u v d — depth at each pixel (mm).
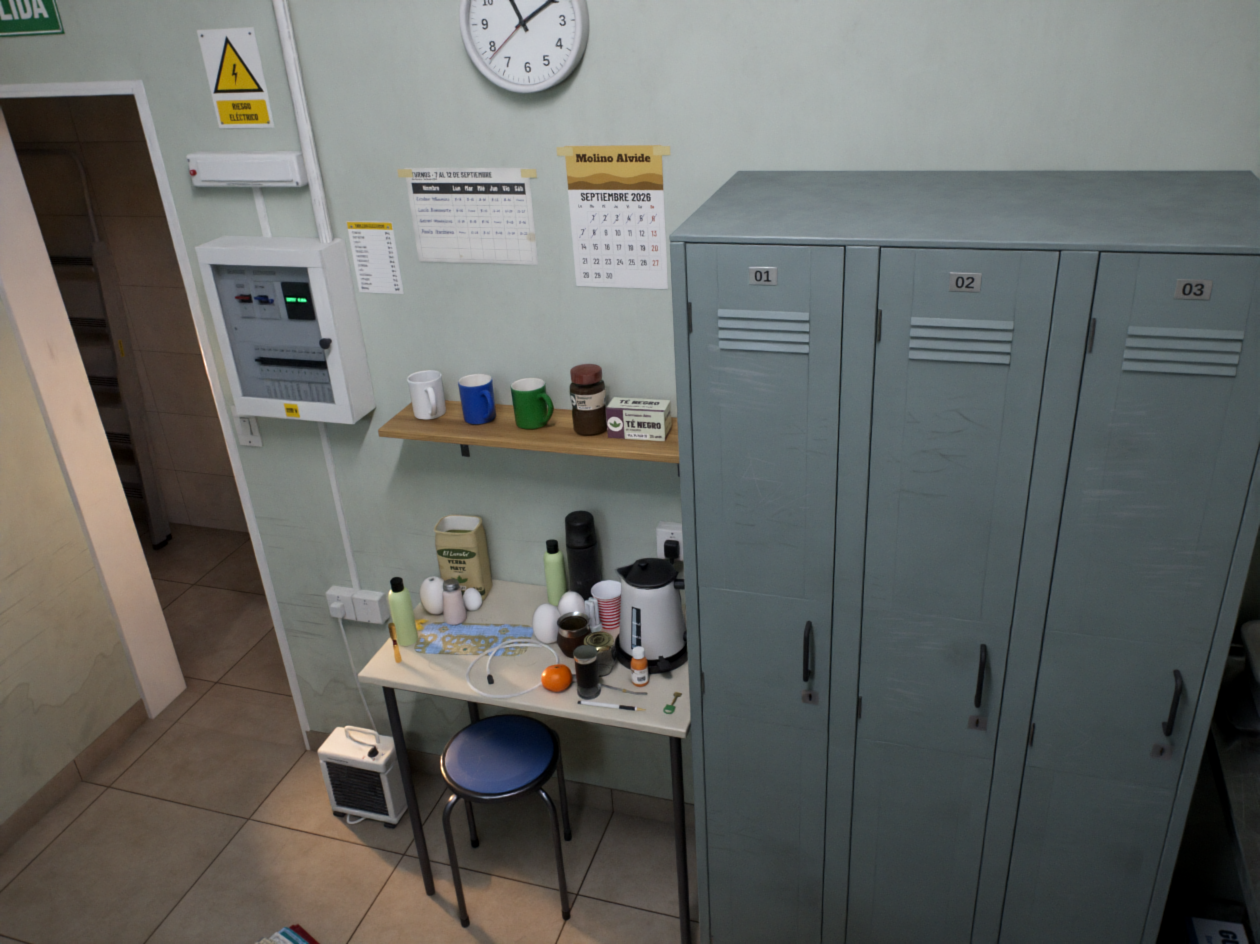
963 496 1654
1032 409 1555
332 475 2710
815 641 1870
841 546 1765
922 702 1857
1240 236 1409
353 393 2473
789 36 1893
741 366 1673
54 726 3098
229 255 2375
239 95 2301
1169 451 1520
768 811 2094
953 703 1837
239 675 3645
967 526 1675
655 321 2234
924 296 1530
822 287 1572
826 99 1922
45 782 3084
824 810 2046
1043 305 1483
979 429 1595
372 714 3105
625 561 2550
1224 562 1569
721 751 2061
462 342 2412
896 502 1695
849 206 1704
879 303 1556
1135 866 1872
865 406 1637
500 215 2234
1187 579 1599
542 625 2390
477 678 2335
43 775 3075
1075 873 1922
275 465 2773
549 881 2750
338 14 2146
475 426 2345
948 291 1516
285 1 2135
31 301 2866
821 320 1596
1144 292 1433
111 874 2866
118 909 2756
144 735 3386
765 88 1947
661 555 2458
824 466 1707
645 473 2416
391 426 2374
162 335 4213
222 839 2956
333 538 2827
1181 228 1462
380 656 2432
